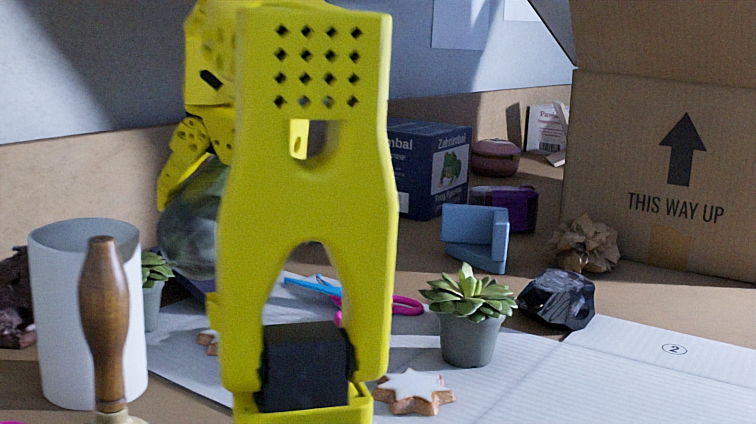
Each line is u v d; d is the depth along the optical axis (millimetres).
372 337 276
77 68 750
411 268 813
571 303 644
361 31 243
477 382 548
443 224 853
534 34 1645
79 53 748
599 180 872
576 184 888
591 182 878
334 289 688
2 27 671
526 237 952
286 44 237
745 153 774
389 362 576
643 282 793
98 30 762
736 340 639
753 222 782
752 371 569
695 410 507
